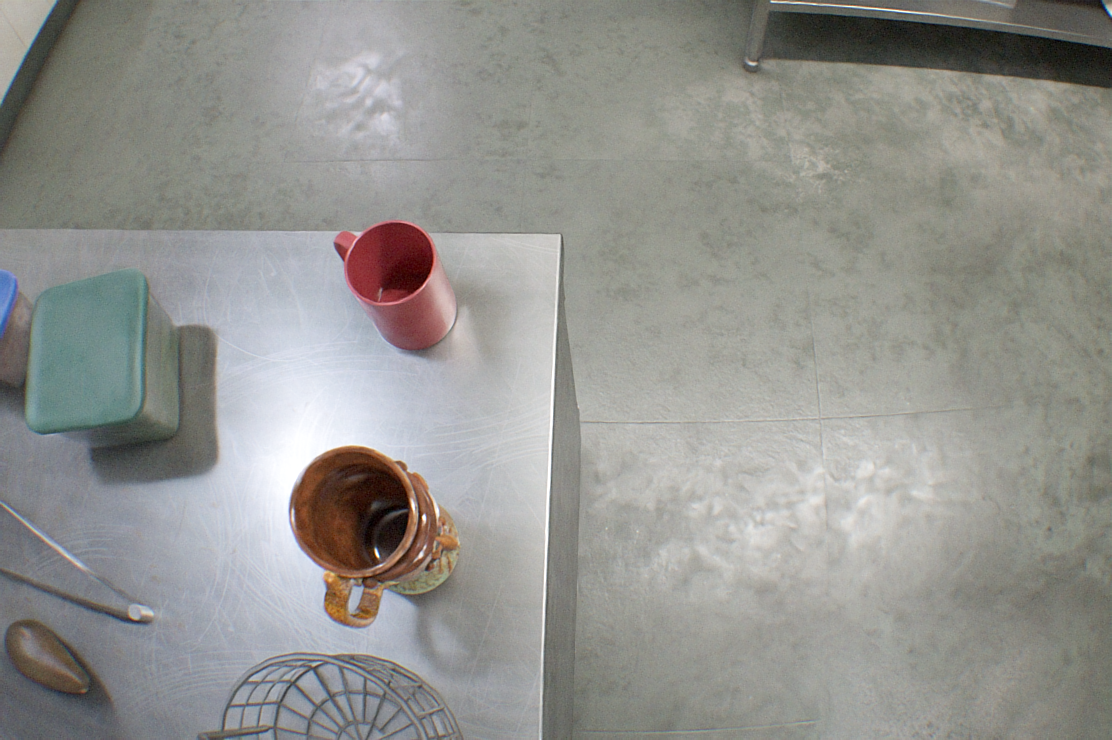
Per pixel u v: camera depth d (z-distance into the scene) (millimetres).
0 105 1818
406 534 447
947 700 1086
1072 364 1418
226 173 1747
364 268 665
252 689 463
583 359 1485
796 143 1734
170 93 1903
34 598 542
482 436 647
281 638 549
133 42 2034
